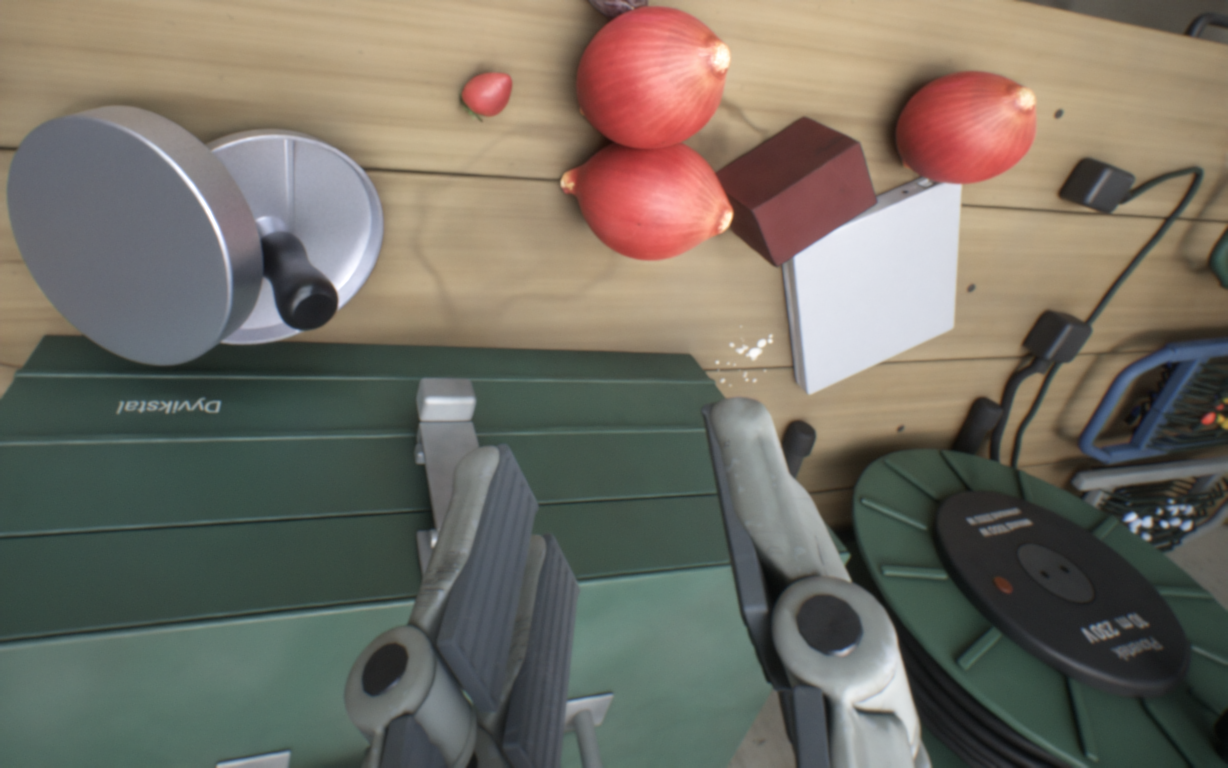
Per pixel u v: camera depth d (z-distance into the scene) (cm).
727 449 12.1
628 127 30.0
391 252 36.7
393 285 37.7
